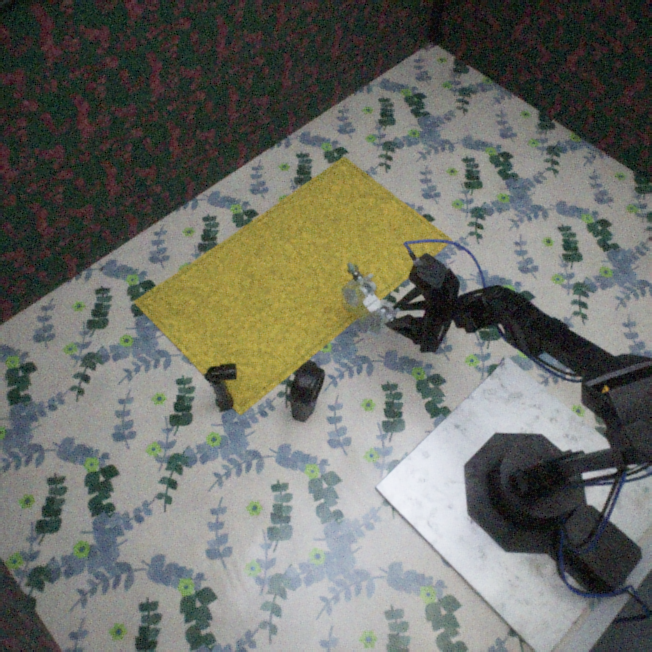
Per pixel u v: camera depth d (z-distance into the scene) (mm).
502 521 1004
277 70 1276
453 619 954
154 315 1207
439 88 1535
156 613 954
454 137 1453
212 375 988
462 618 955
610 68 1293
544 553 989
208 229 1315
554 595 959
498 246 1301
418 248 1291
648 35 1192
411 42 1555
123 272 1260
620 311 1226
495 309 888
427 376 1154
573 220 1336
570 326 1208
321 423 1107
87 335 1189
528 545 986
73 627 944
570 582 969
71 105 990
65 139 1024
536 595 959
